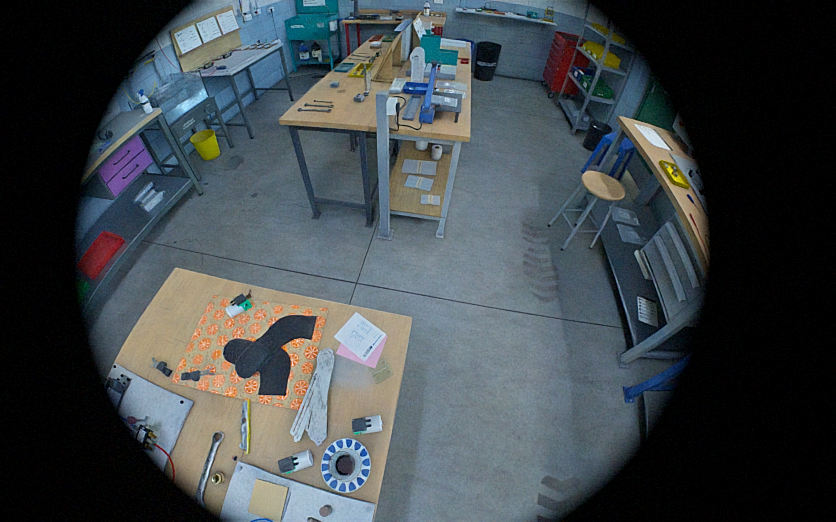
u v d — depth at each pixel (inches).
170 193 90.50
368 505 21.19
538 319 69.89
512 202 98.86
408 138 65.66
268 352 29.45
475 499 46.11
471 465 50.01
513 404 57.13
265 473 22.48
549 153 120.90
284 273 79.19
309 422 26.00
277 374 28.48
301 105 71.91
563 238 87.83
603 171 84.35
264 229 90.35
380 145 63.71
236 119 143.94
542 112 149.39
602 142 99.86
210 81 124.46
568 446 51.01
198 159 119.05
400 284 76.82
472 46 166.22
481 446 52.15
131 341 30.42
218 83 129.86
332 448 24.06
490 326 68.89
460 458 50.89
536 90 171.93
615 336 66.09
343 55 198.30
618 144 76.43
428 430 54.35
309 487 21.96
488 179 107.46
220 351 30.18
